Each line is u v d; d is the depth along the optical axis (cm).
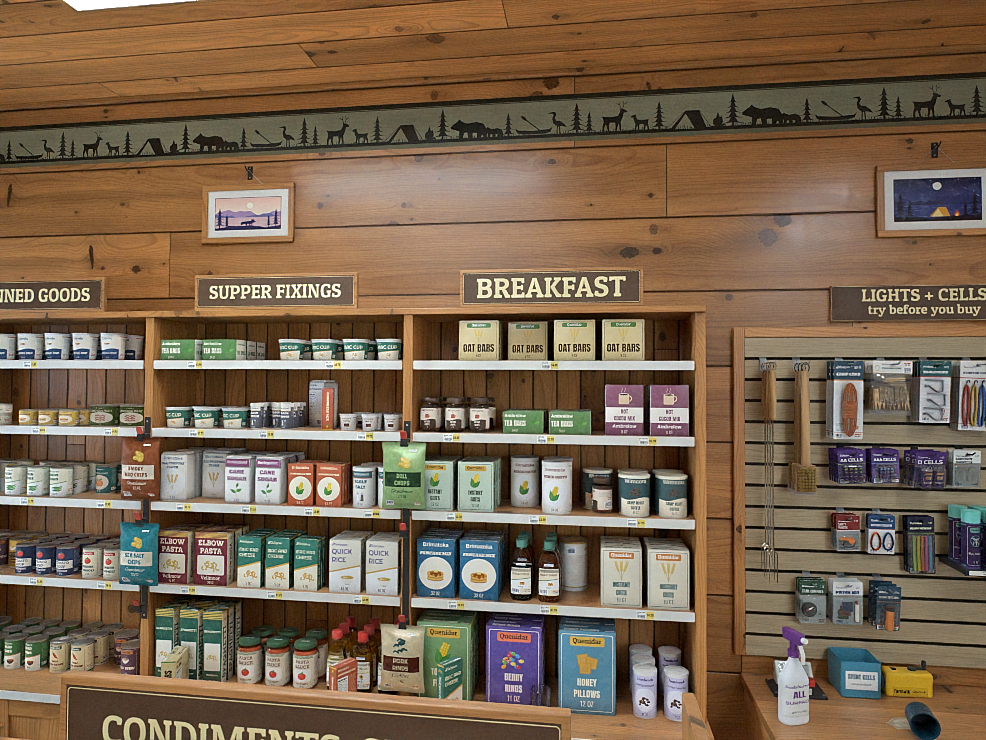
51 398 286.3
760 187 247.3
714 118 250.3
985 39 233.3
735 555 242.6
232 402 274.2
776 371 242.8
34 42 239.2
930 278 238.1
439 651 231.9
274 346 272.2
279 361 241.5
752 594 241.9
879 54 240.8
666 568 221.8
